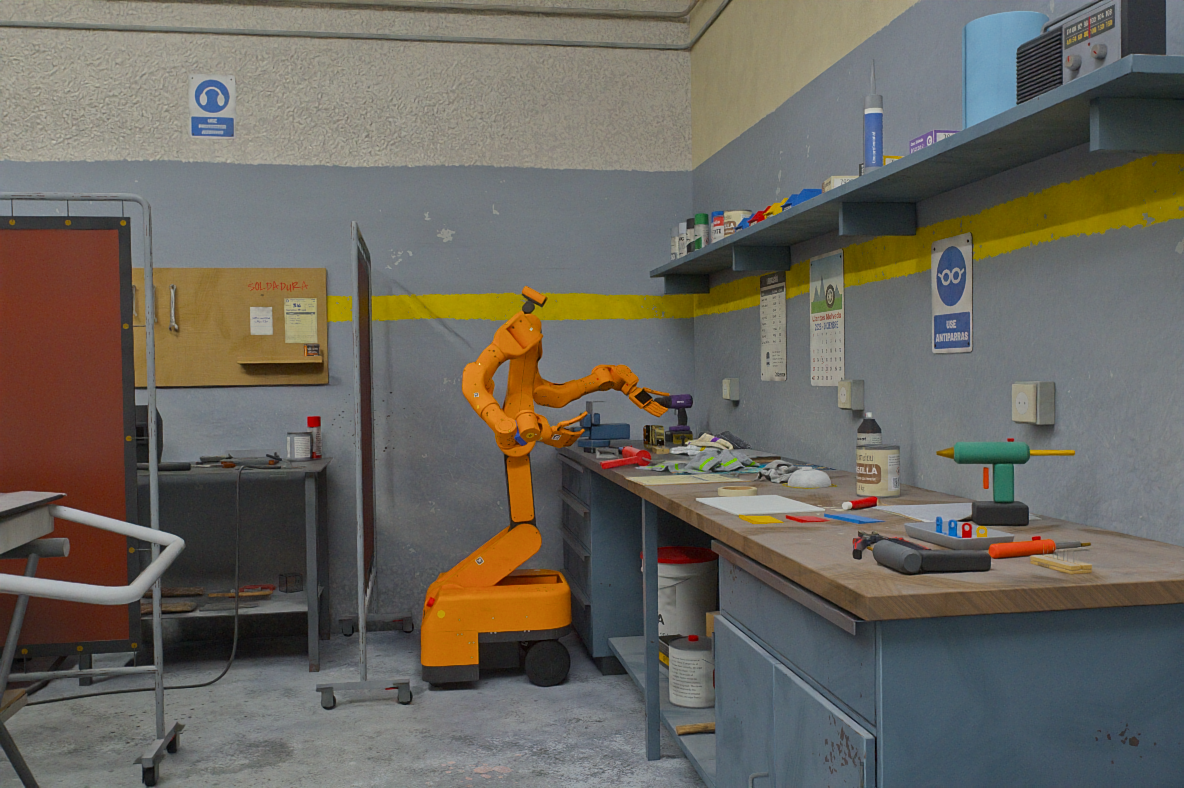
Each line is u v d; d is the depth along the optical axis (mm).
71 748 3522
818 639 1811
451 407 5107
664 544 4287
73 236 3243
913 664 1577
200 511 4928
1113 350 2101
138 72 4843
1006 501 2197
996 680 1599
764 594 2093
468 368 3971
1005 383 2491
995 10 2502
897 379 3054
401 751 3445
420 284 5071
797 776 1875
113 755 3450
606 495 4244
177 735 3458
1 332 3214
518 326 4054
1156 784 1647
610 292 5223
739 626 2267
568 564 4911
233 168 4919
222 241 4918
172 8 4861
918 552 1687
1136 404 2037
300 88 4961
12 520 2674
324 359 4988
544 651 4125
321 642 4874
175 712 3885
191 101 4880
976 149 2212
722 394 4823
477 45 5091
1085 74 1885
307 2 4922
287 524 4994
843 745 1665
